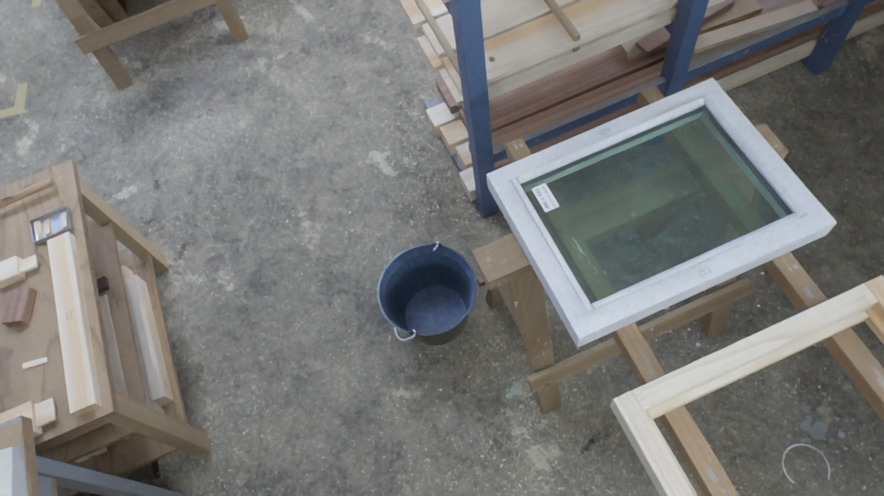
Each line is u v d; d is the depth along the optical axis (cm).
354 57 290.8
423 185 255.0
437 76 279.5
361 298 236.2
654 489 195.0
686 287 133.4
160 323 227.3
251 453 215.6
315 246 248.7
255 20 309.9
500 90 198.7
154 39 312.7
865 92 248.5
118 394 172.2
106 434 184.4
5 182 283.6
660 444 120.3
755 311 215.6
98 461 207.5
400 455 209.1
